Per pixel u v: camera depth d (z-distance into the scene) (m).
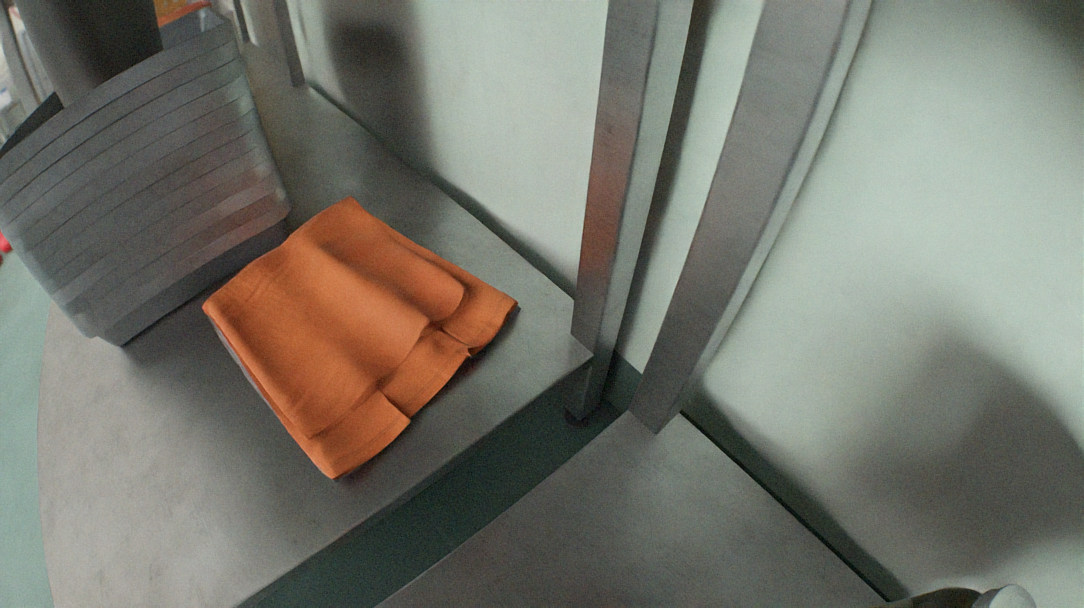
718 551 0.326
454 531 0.513
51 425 0.330
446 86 0.528
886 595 0.346
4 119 1.978
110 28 0.265
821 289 0.282
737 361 0.390
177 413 0.373
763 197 0.192
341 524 0.327
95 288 0.338
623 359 0.549
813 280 0.284
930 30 0.136
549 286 0.508
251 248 0.501
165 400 0.381
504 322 0.459
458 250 0.542
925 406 0.245
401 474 0.360
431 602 0.294
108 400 0.369
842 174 0.227
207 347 0.430
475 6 0.395
